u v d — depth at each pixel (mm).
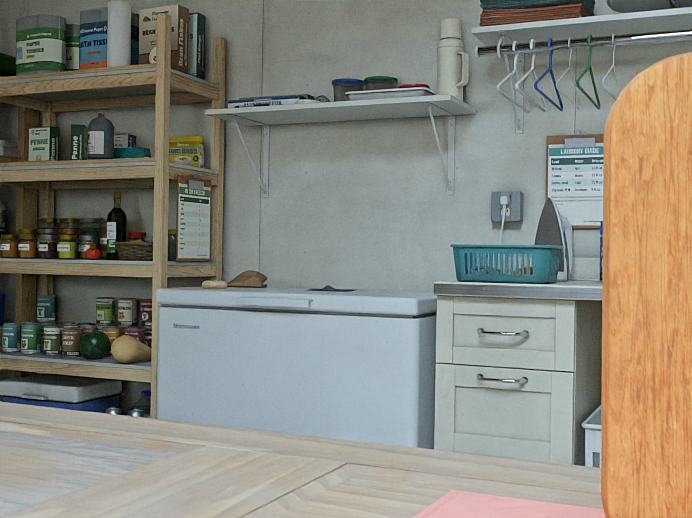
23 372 3884
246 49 3532
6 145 3850
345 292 2924
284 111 3155
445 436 2577
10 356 3468
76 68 3683
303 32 3427
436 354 2590
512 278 2524
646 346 664
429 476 962
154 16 3427
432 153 3208
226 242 3565
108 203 3811
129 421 1230
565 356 2437
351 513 842
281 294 2794
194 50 3483
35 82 3426
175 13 3381
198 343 2921
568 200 2993
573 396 2434
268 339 2812
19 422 1211
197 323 2923
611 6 2793
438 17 3202
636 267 664
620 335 664
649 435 665
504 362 2507
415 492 920
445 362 2579
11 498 874
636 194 663
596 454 2603
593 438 2425
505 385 2506
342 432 2704
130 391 3757
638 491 666
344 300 2700
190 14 3490
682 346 664
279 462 1001
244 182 3532
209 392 2902
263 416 2818
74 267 3342
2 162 3756
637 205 663
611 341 665
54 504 820
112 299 3633
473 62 3147
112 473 979
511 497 907
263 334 2820
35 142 3707
